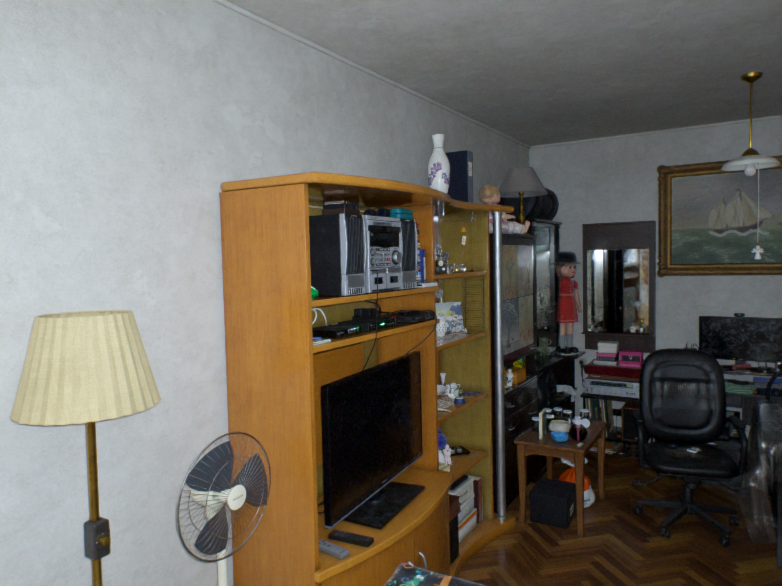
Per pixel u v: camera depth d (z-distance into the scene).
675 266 5.039
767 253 4.715
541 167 5.602
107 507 1.949
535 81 3.540
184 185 2.201
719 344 4.765
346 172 3.086
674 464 3.667
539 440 3.901
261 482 2.146
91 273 1.894
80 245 1.862
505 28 2.706
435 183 3.354
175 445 2.176
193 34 2.234
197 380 2.259
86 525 1.662
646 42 2.940
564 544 3.658
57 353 1.518
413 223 2.835
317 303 2.206
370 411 2.622
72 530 1.850
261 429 2.274
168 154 2.140
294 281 2.149
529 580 3.264
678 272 5.006
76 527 1.861
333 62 2.984
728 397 4.438
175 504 2.179
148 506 2.081
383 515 2.589
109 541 1.664
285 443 2.215
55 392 1.501
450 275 3.324
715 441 4.501
